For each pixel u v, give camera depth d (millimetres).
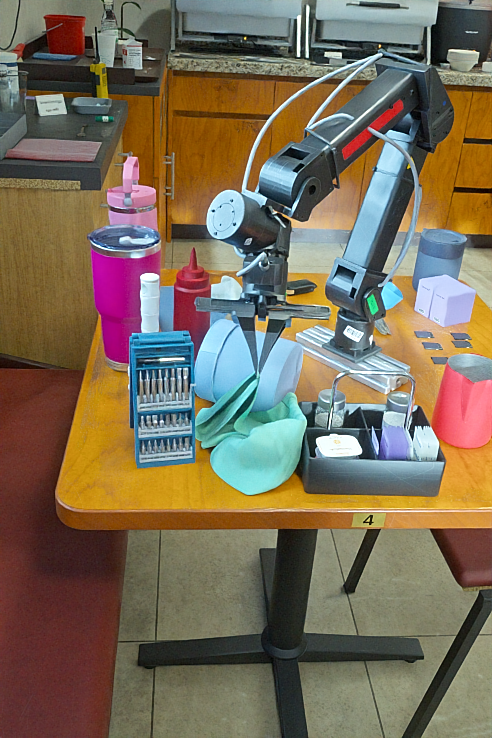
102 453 932
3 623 1049
